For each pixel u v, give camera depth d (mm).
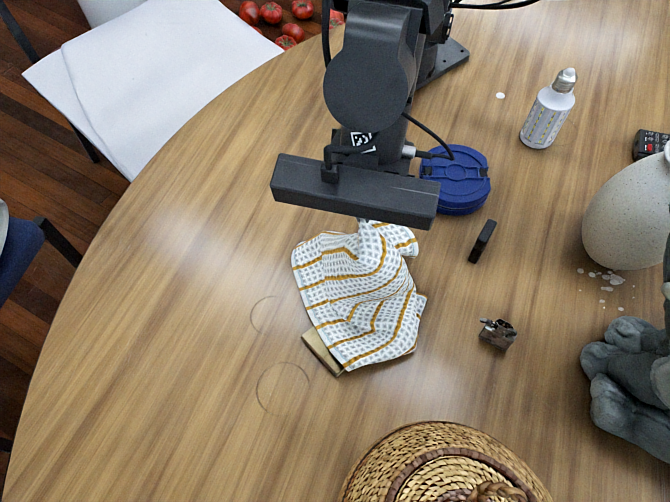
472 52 911
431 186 368
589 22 950
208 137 800
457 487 372
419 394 592
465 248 698
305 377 601
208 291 659
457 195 703
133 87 1252
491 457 388
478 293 662
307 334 616
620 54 905
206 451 559
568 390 599
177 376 601
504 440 568
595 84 868
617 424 542
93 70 1279
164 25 1347
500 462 390
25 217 1629
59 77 1271
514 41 926
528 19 957
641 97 851
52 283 1509
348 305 620
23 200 1663
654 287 670
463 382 601
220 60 1270
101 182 1703
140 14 1375
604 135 808
